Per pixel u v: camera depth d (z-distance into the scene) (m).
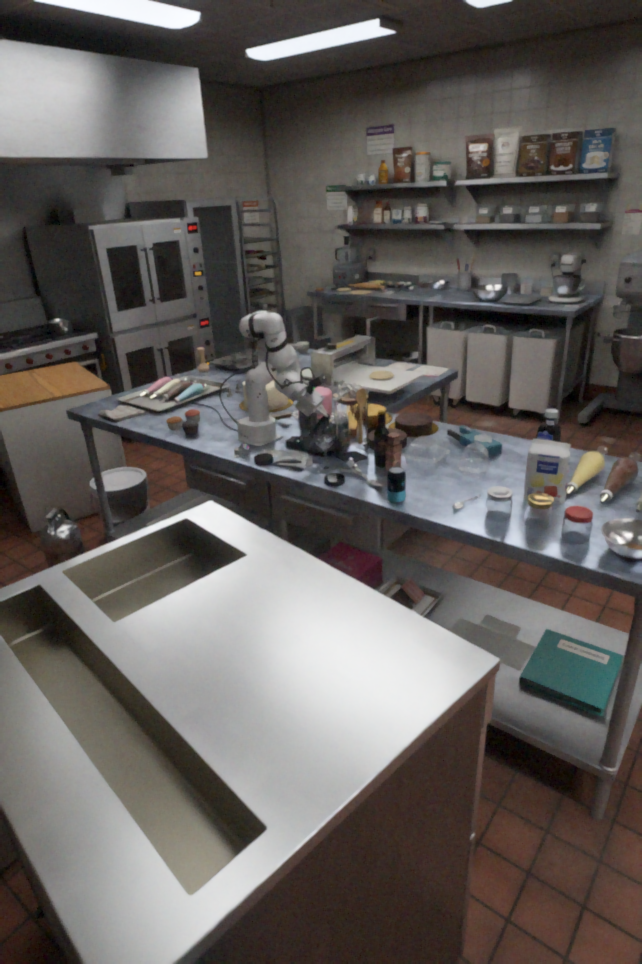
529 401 4.810
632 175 4.522
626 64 4.301
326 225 6.293
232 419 2.439
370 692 1.012
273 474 2.112
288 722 0.962
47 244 4.505
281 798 0.843
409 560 2.790
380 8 3.474
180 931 0.696
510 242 5.234
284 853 0.772
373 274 6.143
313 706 0.990
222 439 2.416
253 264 6.045
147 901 0.727
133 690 1.066
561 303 4.697
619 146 4.505
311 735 0.937
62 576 1.366
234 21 3.757
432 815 1.066
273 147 6.336
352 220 5.779
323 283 6.586
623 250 4.738
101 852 0.784
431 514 1.793
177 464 4.458
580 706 1.974
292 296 6.913
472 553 3.216
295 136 6.130
